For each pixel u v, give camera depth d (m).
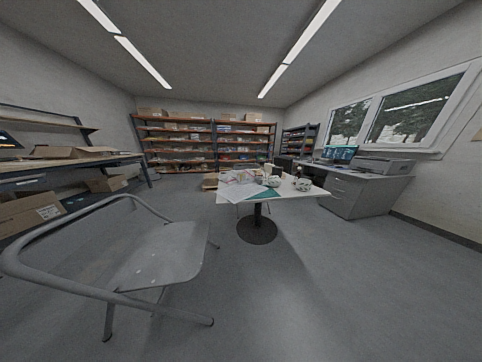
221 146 3.411
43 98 1.343
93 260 0.803
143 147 2.779
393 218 1.322
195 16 1.042
